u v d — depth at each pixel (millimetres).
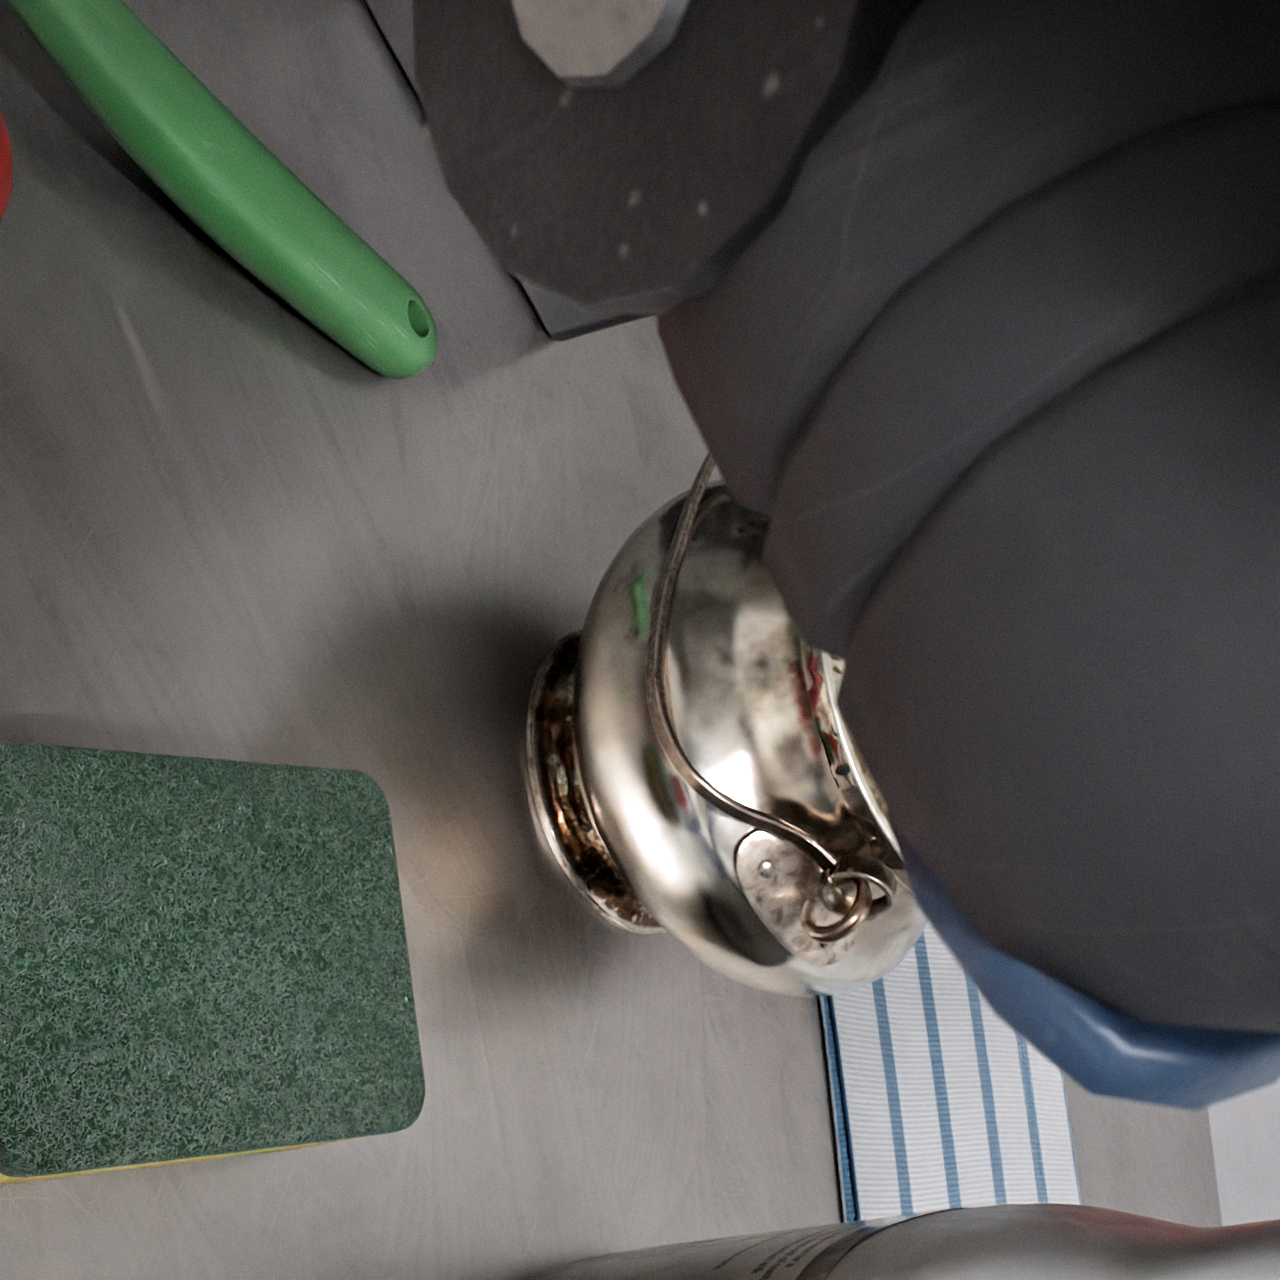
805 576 54
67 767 320
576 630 500
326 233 433
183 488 403
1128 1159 686
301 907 354
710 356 55
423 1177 408
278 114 459
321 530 434
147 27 393
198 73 440
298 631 420
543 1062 448
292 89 465
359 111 484
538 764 471
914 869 54
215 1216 362
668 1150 477
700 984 505
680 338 57
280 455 430
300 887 355
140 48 386
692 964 505
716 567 440
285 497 427
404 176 492
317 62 476
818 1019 546
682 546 438
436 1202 409
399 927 373
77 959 312
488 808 456
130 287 406
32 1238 329
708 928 434
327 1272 380
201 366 417
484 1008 437
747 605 433
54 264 390
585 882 473
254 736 402
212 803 344
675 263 54
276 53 464
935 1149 575
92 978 313
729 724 424
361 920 366
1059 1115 646
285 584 420
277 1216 374
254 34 459
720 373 55
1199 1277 334
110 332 398
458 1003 430
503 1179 427
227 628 403
